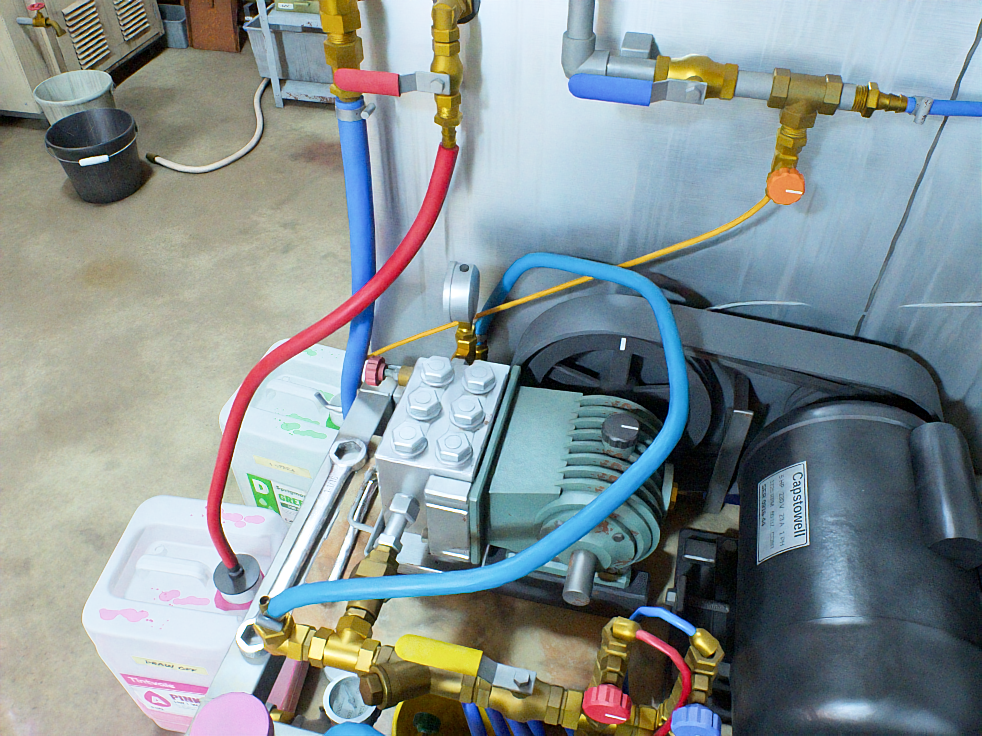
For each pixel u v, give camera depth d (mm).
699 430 816
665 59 626
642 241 811
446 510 696
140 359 2083
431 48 723
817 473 641
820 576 573
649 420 750
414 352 1007
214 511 1089
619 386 812
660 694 726
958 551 566
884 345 825
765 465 695
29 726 1387
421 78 680
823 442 661
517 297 903
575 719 583
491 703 595
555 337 767
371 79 676
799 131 633
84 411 1948
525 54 706
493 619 781
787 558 605
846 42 631
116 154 2530
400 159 814
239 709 698
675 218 784
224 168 2793
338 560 821
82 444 1870
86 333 2158
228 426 1037
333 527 858
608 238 819
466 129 772
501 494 692
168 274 2349
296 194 2667
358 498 858
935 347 810
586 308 778
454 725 1394
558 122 744
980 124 648
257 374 962
